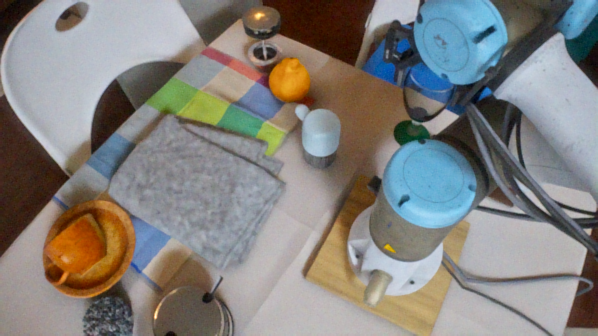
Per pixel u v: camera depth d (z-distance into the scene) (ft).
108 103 5.491
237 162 1.963
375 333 1.639
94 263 1.624
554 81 0.747
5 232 4.410
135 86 4.826
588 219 1.095
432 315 1.638
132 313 1.673
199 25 4.817
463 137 1.345
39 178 4.830
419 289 1.700
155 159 1.967
